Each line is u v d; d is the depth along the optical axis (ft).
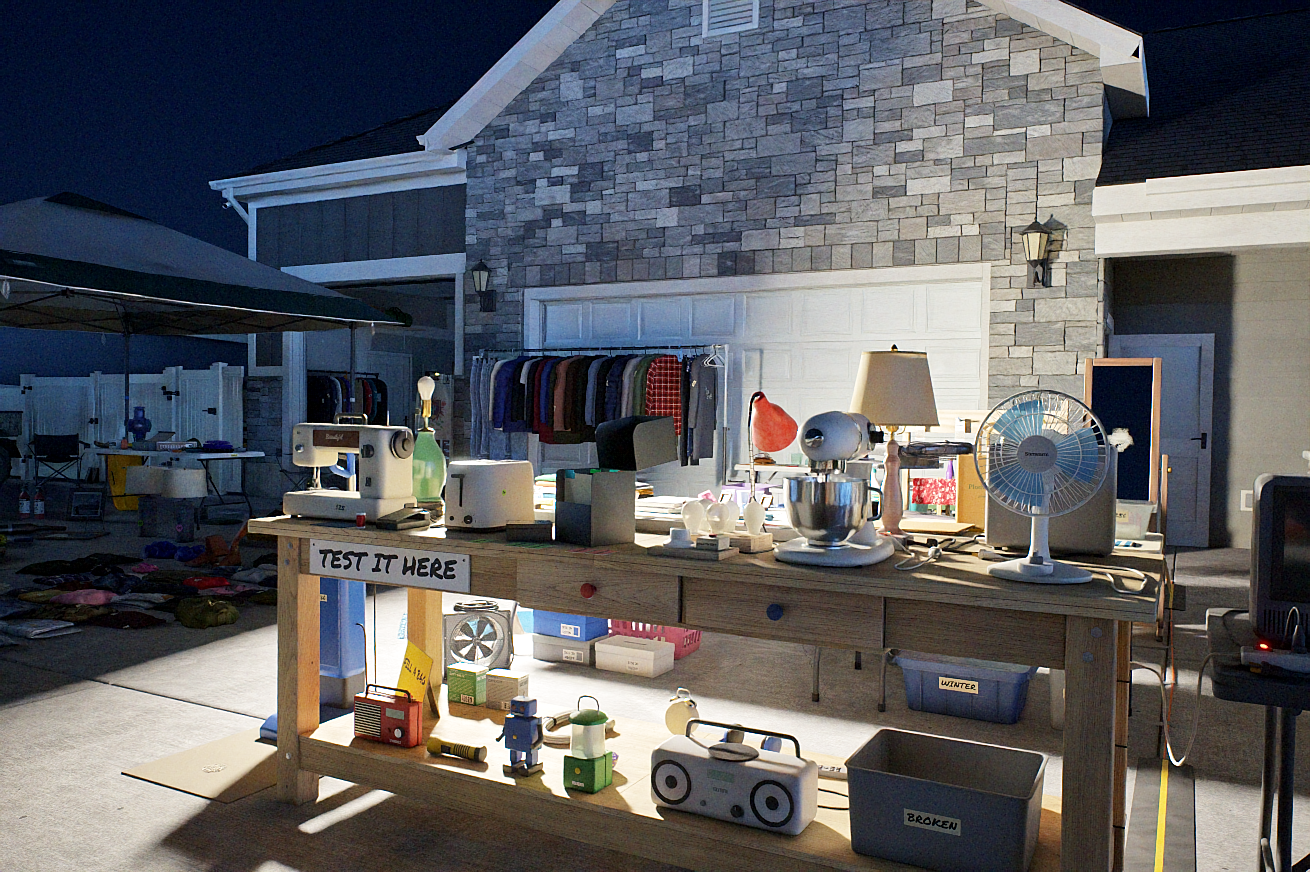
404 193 39.497
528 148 36.134
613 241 34.599
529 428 33.641
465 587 8.784
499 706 10.699
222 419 44.096
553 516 9.858
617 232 34.462
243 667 15.025
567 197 35.375
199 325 36.939
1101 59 25.912
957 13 28.893
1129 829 9.540
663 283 33.963
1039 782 7.247
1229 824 9.714
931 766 7.994
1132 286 32.075
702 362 30.086
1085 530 8.006
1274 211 24.144
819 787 8.615
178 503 28.476
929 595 6.687
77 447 47.918
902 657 13.346
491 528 9.015
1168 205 24.224
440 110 44.805
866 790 7.244
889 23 29.833
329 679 12.117
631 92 34.086
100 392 48.196
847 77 30.553
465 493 9.011
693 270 33.071
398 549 9.146
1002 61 28.332
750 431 9.251
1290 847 6.203
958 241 29.022
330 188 41.266
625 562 7.798
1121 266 32.229
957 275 29.342
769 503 15.515
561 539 8.482
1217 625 7.337
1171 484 30.979
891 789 7.154
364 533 9.099
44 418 50.403
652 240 33.820
